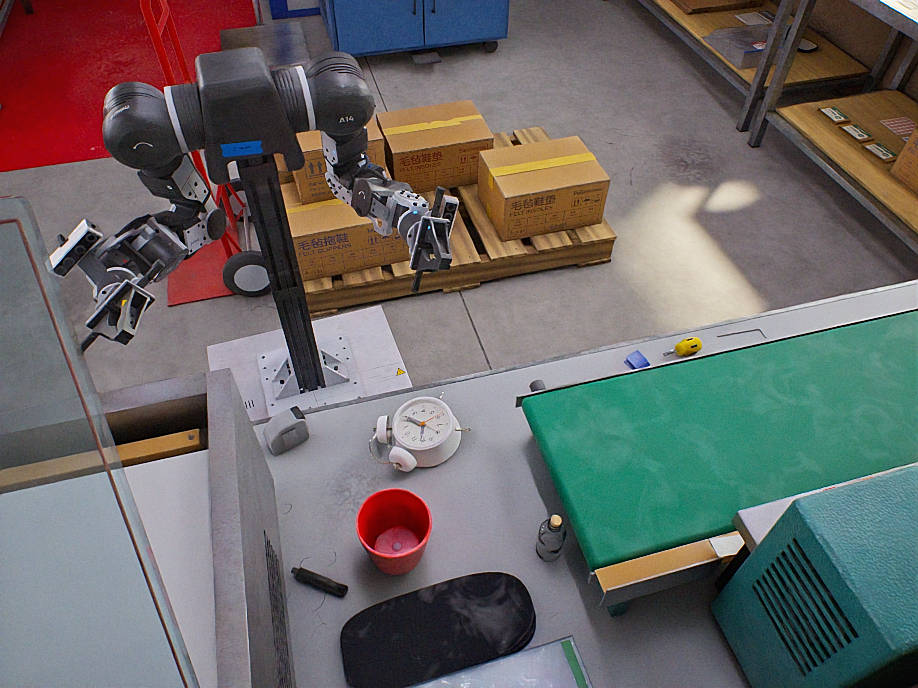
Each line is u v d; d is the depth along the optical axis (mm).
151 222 1102
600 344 2292
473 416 1174
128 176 2937
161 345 2280
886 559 659
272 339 1665
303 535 1025
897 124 2873
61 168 2976
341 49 3419
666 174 2966
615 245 2641
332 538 1022
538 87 3483
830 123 2877
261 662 676
